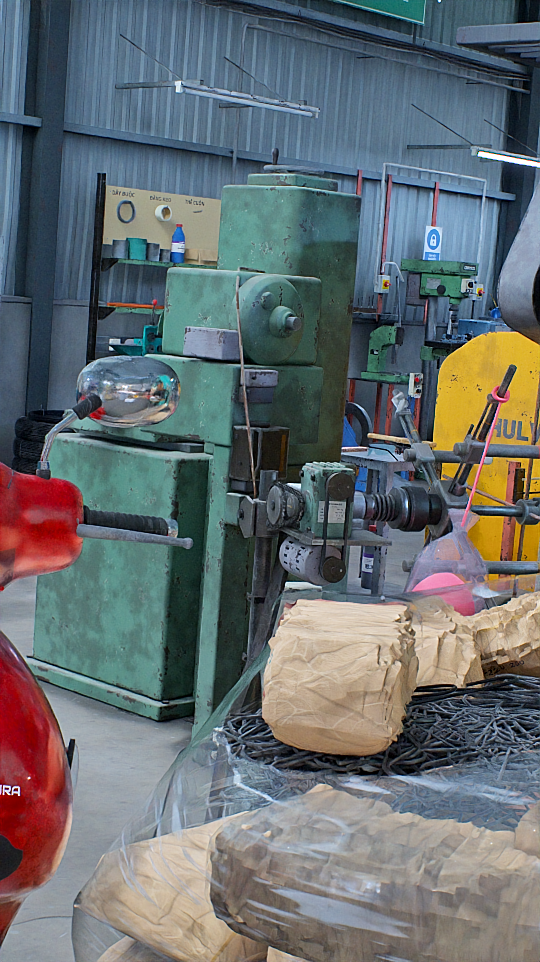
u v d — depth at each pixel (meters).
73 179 10.193
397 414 3.939
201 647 4.500
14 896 2.018
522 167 13.264
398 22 12.183
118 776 4.359
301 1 11.427
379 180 12.215
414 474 12.159
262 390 4.409
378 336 11.942
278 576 3.641
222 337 4.370
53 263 9.890
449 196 12.865
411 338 12.605
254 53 11.156
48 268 9.868
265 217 4.822
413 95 12.413
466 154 12.969
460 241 13.059
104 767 4.430
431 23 12.448
